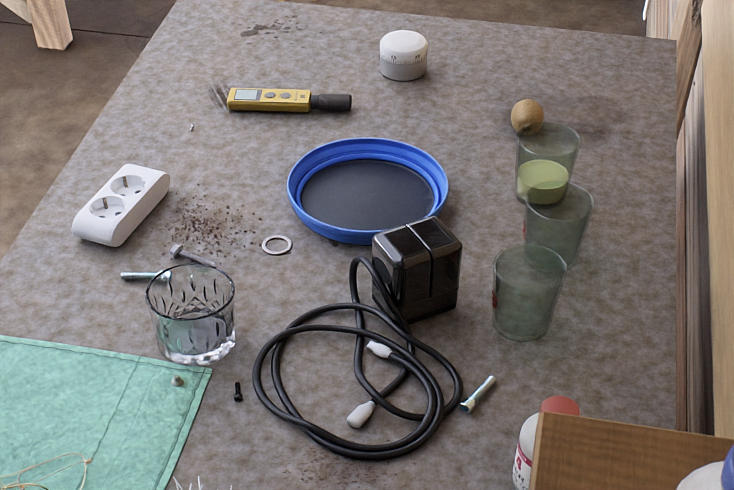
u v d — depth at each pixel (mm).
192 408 1132
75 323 1225
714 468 436
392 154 1438
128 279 1278
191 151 1462
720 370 1101
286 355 1189
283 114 1525
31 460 1083
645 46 1654
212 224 1351
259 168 1434
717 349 1134
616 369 1172
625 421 1120
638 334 1210
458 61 1625
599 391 1150
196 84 1581
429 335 1210
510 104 1541
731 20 1380
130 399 1141
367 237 1301
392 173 1419
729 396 1038
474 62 1622
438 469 1076
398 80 1586
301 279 1277
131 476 1068
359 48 1652
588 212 1366
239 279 1278
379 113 1526
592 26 3034
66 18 2930
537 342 1202
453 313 1235
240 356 1188
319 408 1134
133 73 1603
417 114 1524
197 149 1465
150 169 1378
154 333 1214
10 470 1074
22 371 1170
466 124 1506
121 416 1124
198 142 1477
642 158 1448
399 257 1152
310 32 1687
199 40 1670
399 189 1393
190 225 1350
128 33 3013
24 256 1308
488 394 1147
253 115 1523
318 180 1410
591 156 1451
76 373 1168
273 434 1109
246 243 1325
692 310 1455
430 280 1186
